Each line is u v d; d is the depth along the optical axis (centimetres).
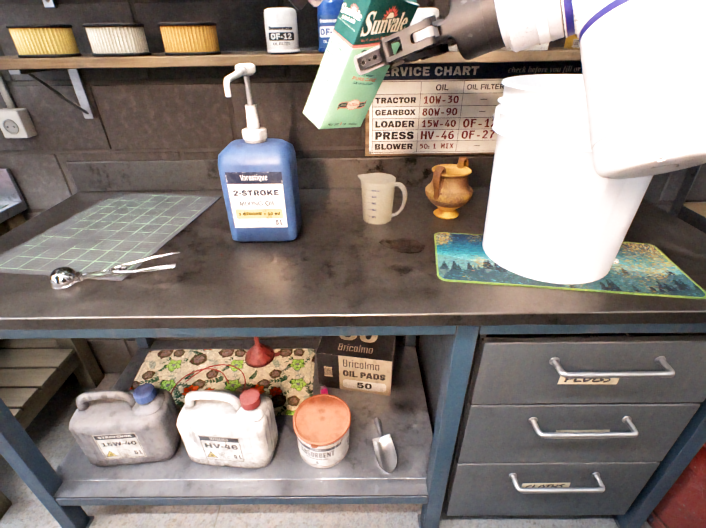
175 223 102.7
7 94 110.8
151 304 72.2
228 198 86.7
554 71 108.0
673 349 77.4
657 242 90.5
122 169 121.8
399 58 41.8
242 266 83.6
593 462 98.5
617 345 76.9
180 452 116.4
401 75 108.6
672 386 83.1
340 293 74.4
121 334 74.6
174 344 157.3
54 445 142.8
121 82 111.2
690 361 79.2
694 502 102.9
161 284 77.9
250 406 102.5
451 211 103.4
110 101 113.5
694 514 103.7
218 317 69.0
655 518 114.9
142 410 105.7
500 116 74.9
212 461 110.7
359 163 120.7
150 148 120.6
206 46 87.5
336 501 106.6
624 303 70.5
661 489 103.0
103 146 120.3
